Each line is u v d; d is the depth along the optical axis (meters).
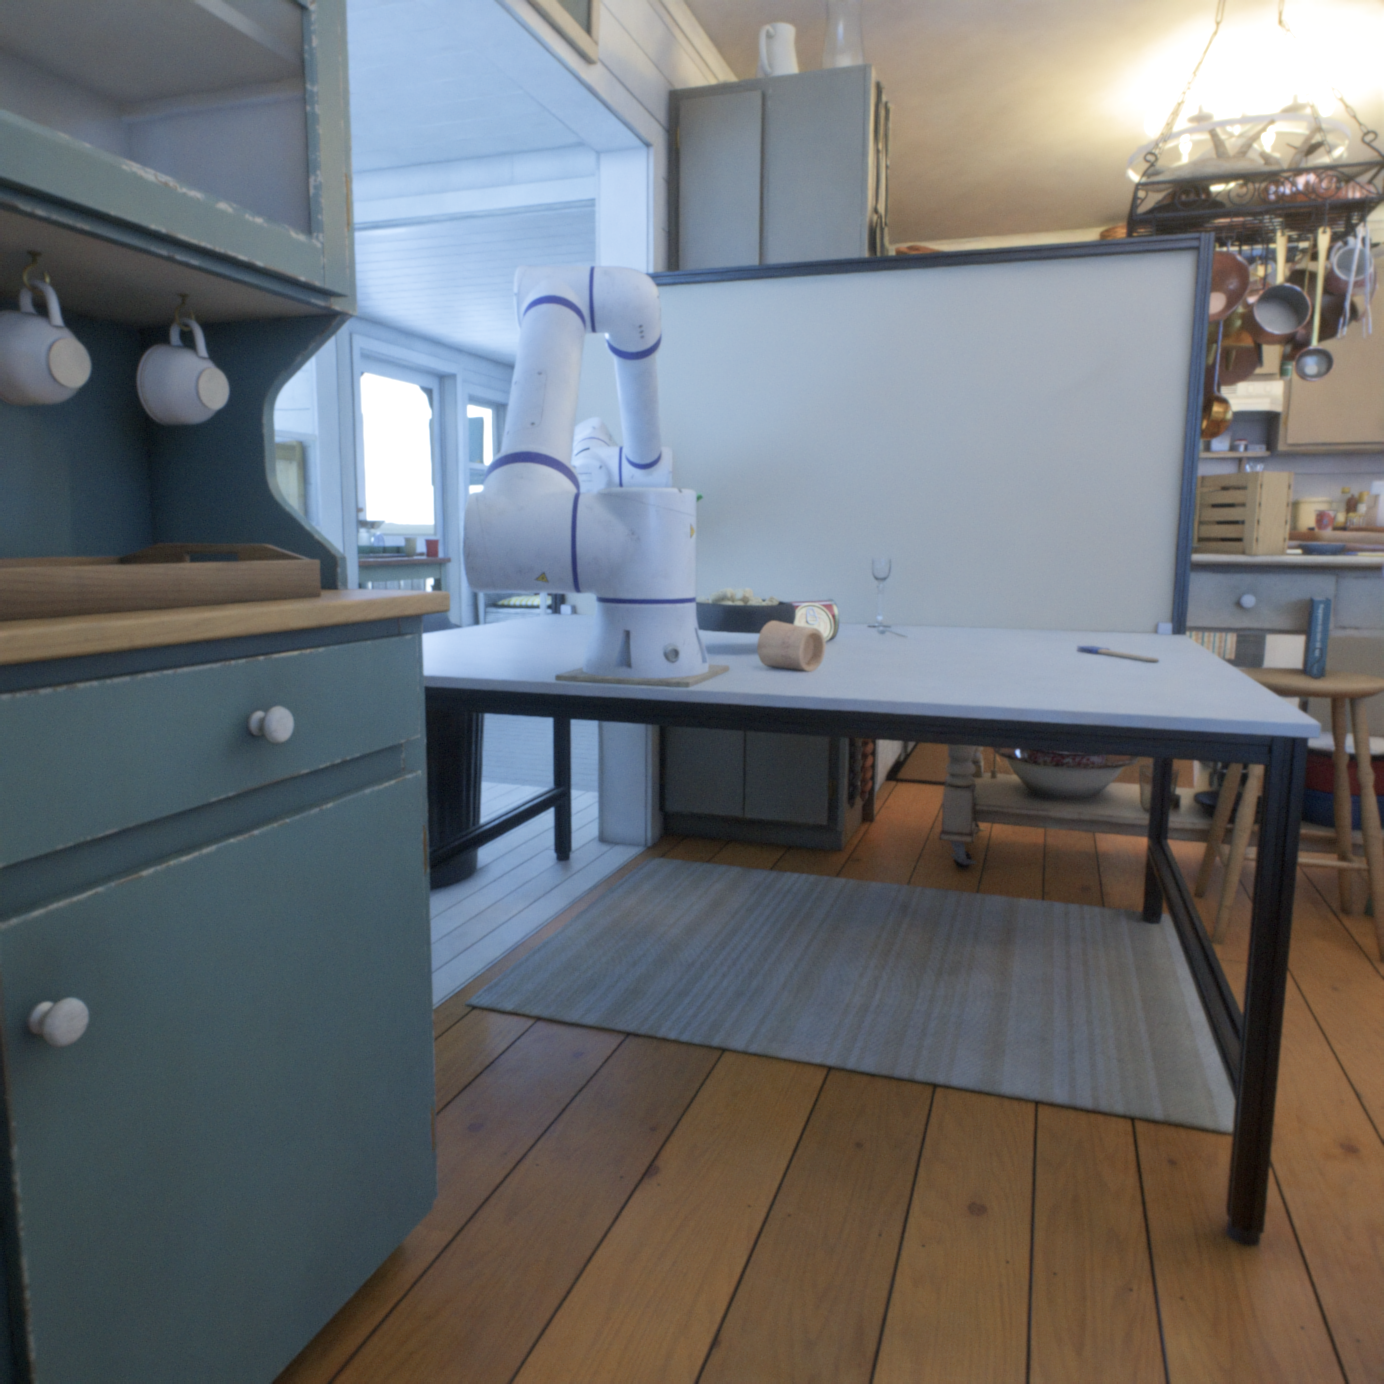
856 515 2.727
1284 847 1.344
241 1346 1.025
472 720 2.820
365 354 6.586
